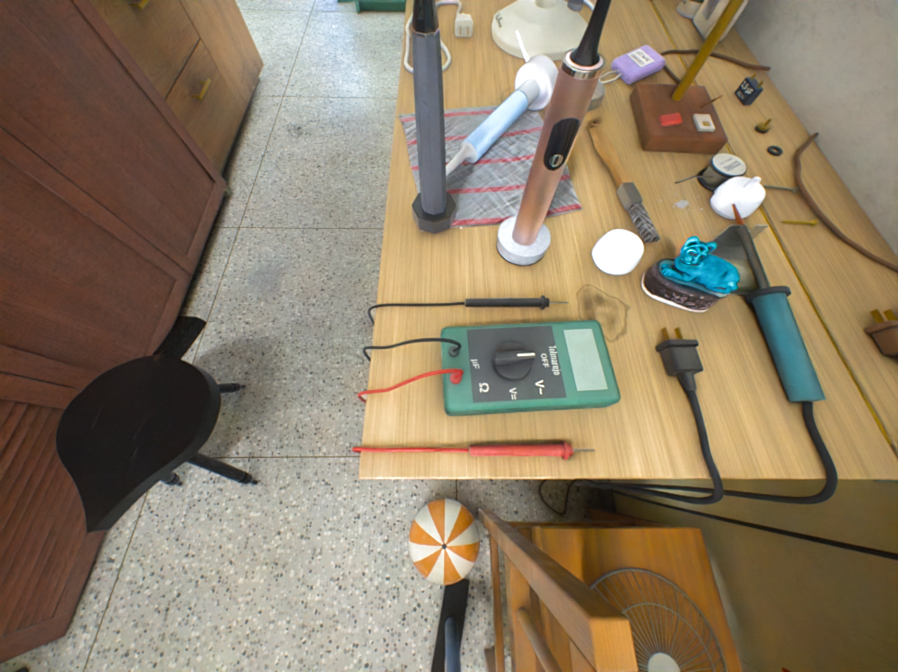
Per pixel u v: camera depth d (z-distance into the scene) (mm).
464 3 596
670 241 371
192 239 1312
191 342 885
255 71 1819
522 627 509
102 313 973
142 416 767
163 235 1181
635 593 559
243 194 1575
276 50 2098
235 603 923
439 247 364
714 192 396
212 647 884
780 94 489
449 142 436
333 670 867
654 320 328
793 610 481
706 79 504
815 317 332
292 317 1301
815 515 452
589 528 621
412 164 417
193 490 1040
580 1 521
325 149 1717
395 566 962
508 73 506
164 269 1176
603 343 285
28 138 799
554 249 364
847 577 418
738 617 569
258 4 2337
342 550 977
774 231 378
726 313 332
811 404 281
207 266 1398
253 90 1896
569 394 265
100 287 967
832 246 370
